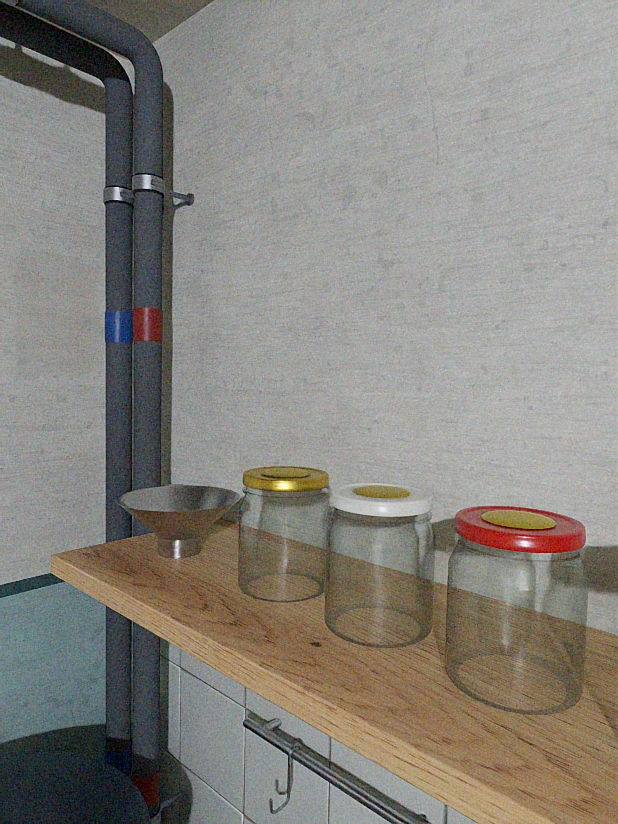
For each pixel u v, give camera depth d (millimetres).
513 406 512
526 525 357
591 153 461
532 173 494
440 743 315
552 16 479
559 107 477
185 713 869
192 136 822
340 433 650
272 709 735
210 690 824
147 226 763
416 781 310
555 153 480
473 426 539
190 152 826
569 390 479
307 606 499
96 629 951
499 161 514
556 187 481
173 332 869
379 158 602
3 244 811
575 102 468
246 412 760
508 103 506
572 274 474
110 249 818
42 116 840
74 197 882
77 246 890
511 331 511
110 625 853
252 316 746
